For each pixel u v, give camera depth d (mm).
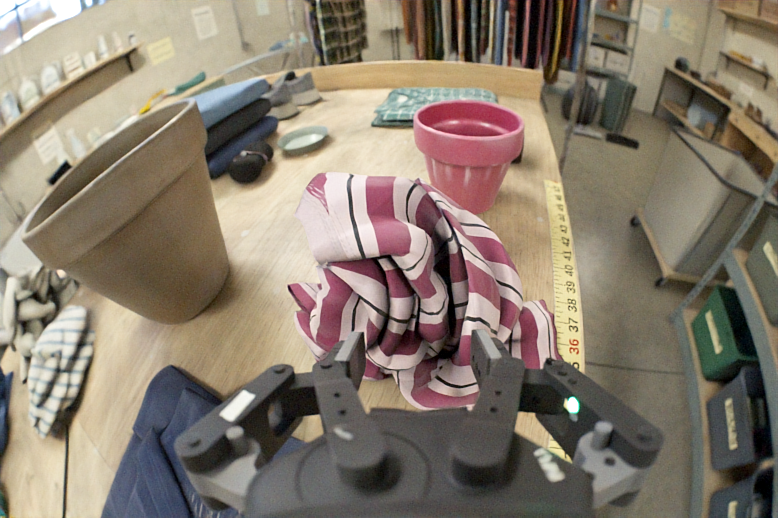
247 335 290
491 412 70
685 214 1044
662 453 736
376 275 174
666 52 2558
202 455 55
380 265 184
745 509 256
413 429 74
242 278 347
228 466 60
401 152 535
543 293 302
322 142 581
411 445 67
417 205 185
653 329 1119
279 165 547
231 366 264
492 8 782
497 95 777
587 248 1513
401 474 57
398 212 173
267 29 2836
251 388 90
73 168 211
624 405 68
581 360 244
